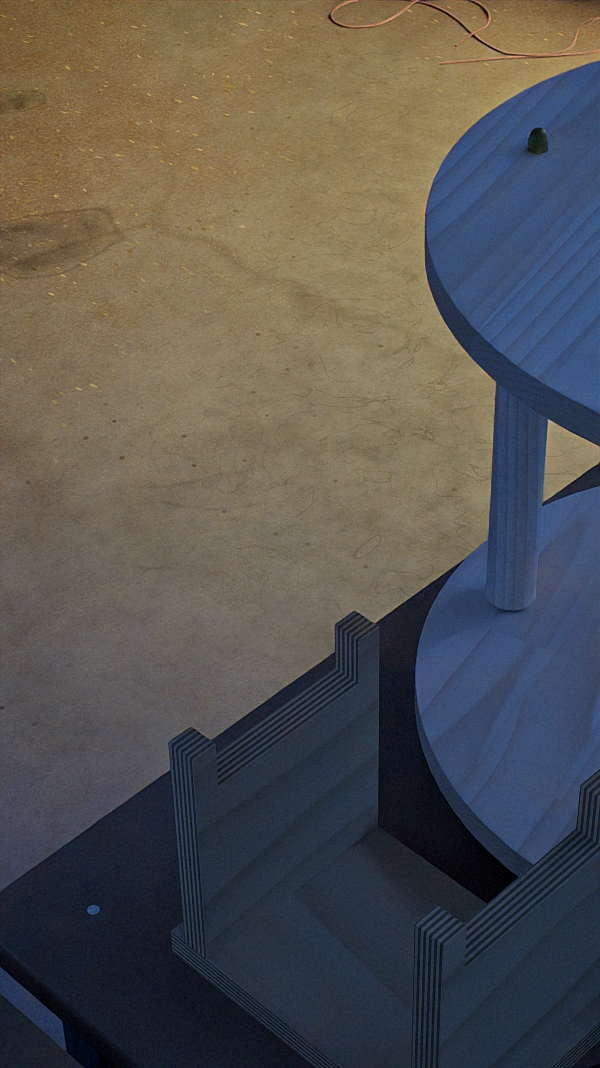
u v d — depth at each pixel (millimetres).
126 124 3256
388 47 3426
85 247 2999
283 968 1119
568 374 944
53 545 2516
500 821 1151
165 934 1160
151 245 3000
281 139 3214
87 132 3239
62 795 2215
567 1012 1081
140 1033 1111
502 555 1249
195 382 2754
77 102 3309
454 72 3360
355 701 1112
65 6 3553
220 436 2668
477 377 2751
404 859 1174
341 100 3300
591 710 1213
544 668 1240
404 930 1137
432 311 2865
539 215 1043
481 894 1177
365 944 1130
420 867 1169
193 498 2577
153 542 2516
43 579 2470
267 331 2837
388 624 1343
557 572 1303
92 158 3181
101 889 1185
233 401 2722
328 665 1316
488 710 1215
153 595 2446
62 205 3084
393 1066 1072
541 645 1254
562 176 1070
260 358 2791
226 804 1066
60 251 2992
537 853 1134
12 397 2737
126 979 1138
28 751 2263
